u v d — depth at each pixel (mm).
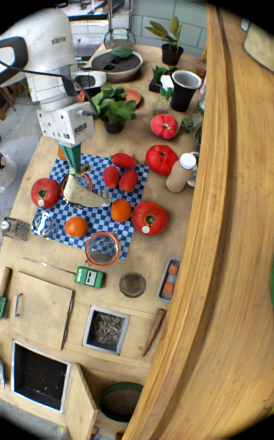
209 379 96
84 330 594
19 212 658
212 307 105
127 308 613
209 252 96
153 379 98
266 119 132
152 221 616
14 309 550
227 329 103
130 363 577
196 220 116
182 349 87
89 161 697
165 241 655
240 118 130
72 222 590
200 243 98
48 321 581
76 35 1182
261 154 125
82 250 642
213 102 122
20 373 601
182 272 116
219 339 101
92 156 701
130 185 637
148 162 651
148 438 73
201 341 101
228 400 92
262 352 99
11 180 793
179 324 91
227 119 111
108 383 558
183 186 649
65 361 567
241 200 117
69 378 555
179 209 676
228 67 144
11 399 508
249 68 147
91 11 728
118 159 649
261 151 125
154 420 77
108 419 520
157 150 640
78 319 601
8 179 776
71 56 240
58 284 619
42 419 1170
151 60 822
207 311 105
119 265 637
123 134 722
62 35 197
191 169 542
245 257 111
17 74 224
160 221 612
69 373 558
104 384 556
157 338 597
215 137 109
